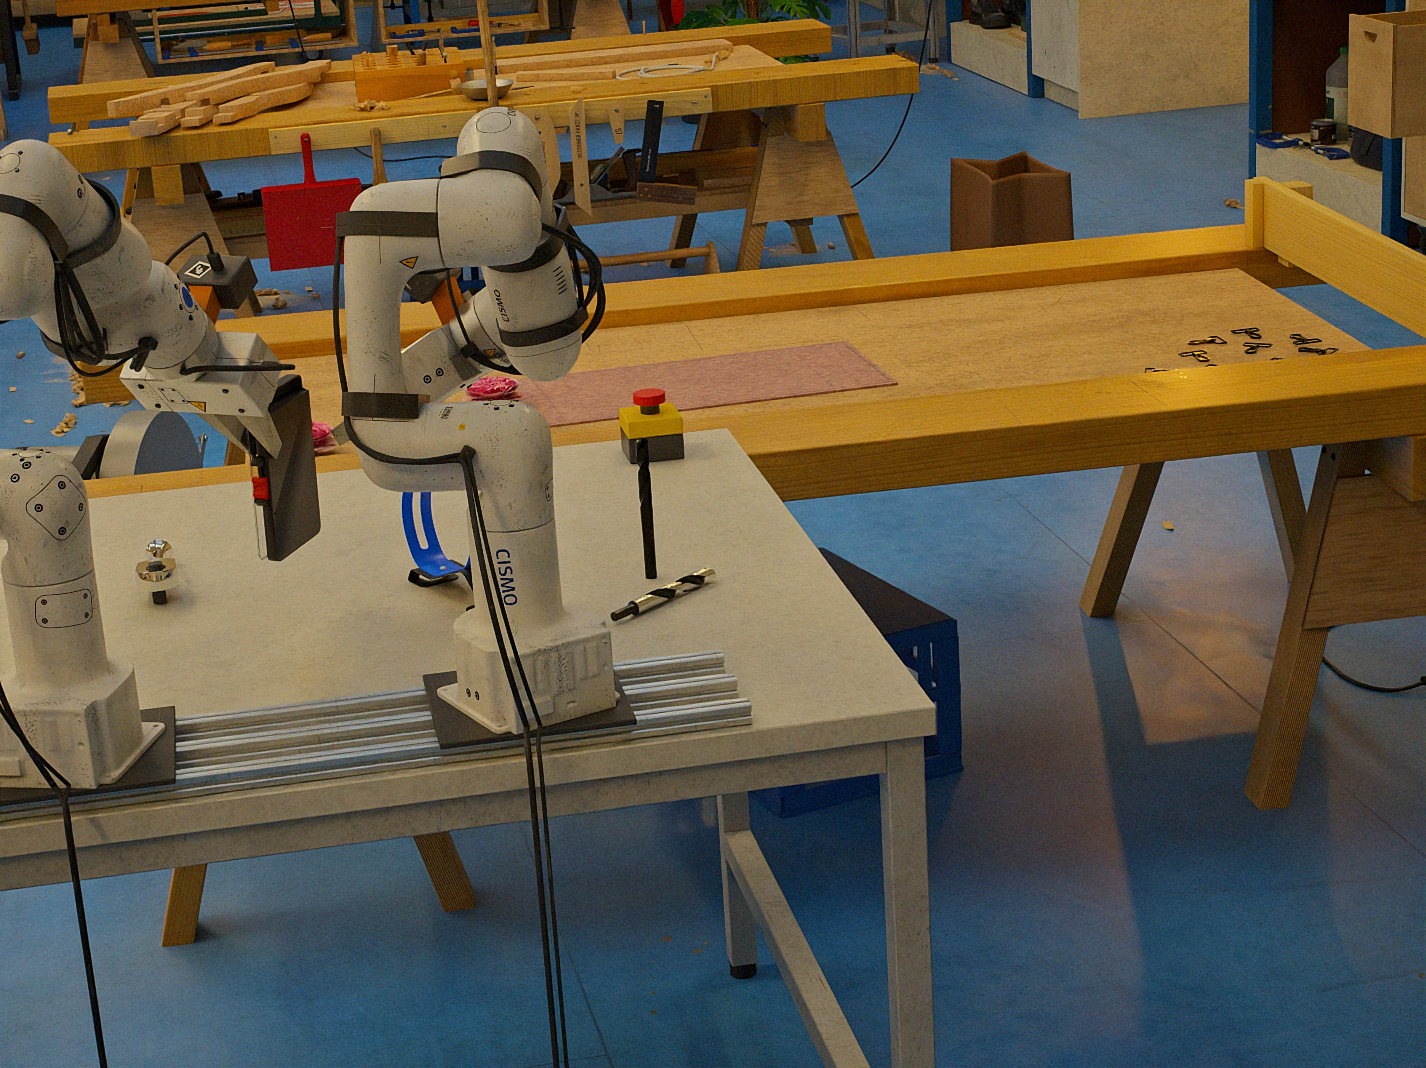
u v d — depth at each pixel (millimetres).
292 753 2424
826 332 4310
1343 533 3901
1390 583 3924
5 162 2252
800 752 2437
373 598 2826
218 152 6462
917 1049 2565
